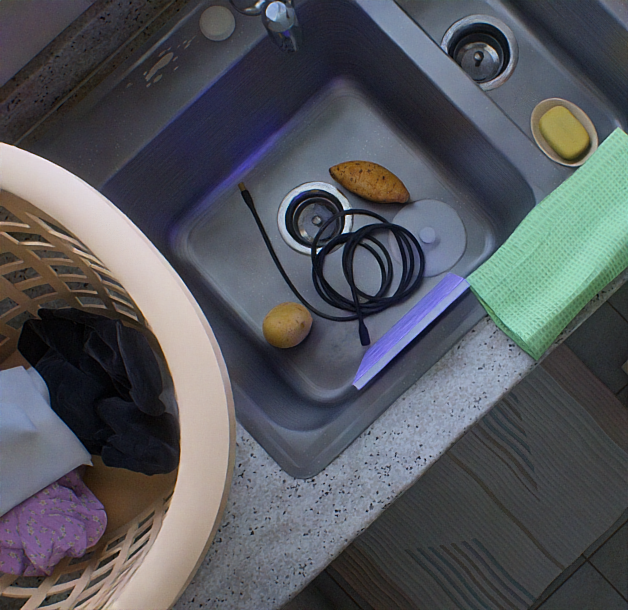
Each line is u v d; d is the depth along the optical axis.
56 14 0.677
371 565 1.639
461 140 0.820
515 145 0.755
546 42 0.905
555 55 0.906
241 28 0.761
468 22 0.912
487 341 0.748
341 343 0.940
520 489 1.648
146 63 0.759
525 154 0.754
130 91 0.758
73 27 0.702
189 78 0.758
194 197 0.919
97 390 0.666
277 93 0.871
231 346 0.841
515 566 1.639
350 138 0.952
